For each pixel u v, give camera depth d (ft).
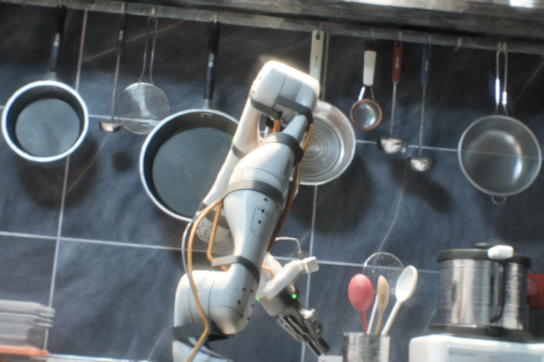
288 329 7.033
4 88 8.715
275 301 6.771
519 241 8.748
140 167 8.257
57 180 8.609
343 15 8.591
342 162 8.476
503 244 8.736
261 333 8.494
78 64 8.788
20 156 8.625
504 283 7.612
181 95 8.793
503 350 7.647
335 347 8.510
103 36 8.840
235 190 5.653
